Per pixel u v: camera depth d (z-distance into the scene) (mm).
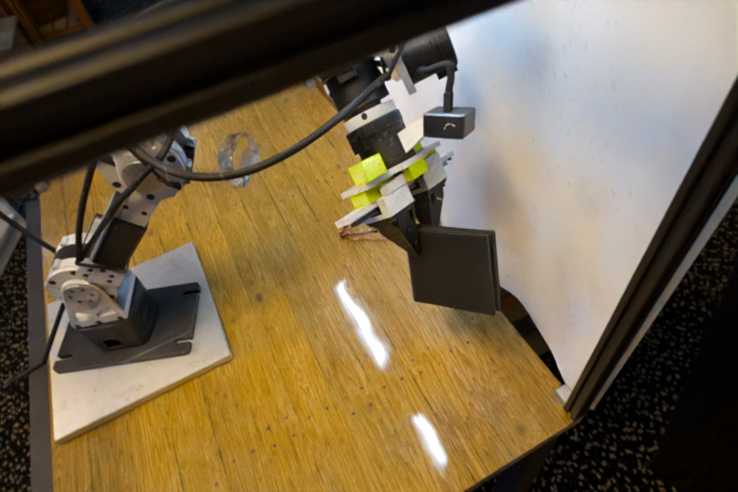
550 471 1320
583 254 509
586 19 379
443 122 453
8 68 98
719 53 293
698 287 1623
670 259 347
